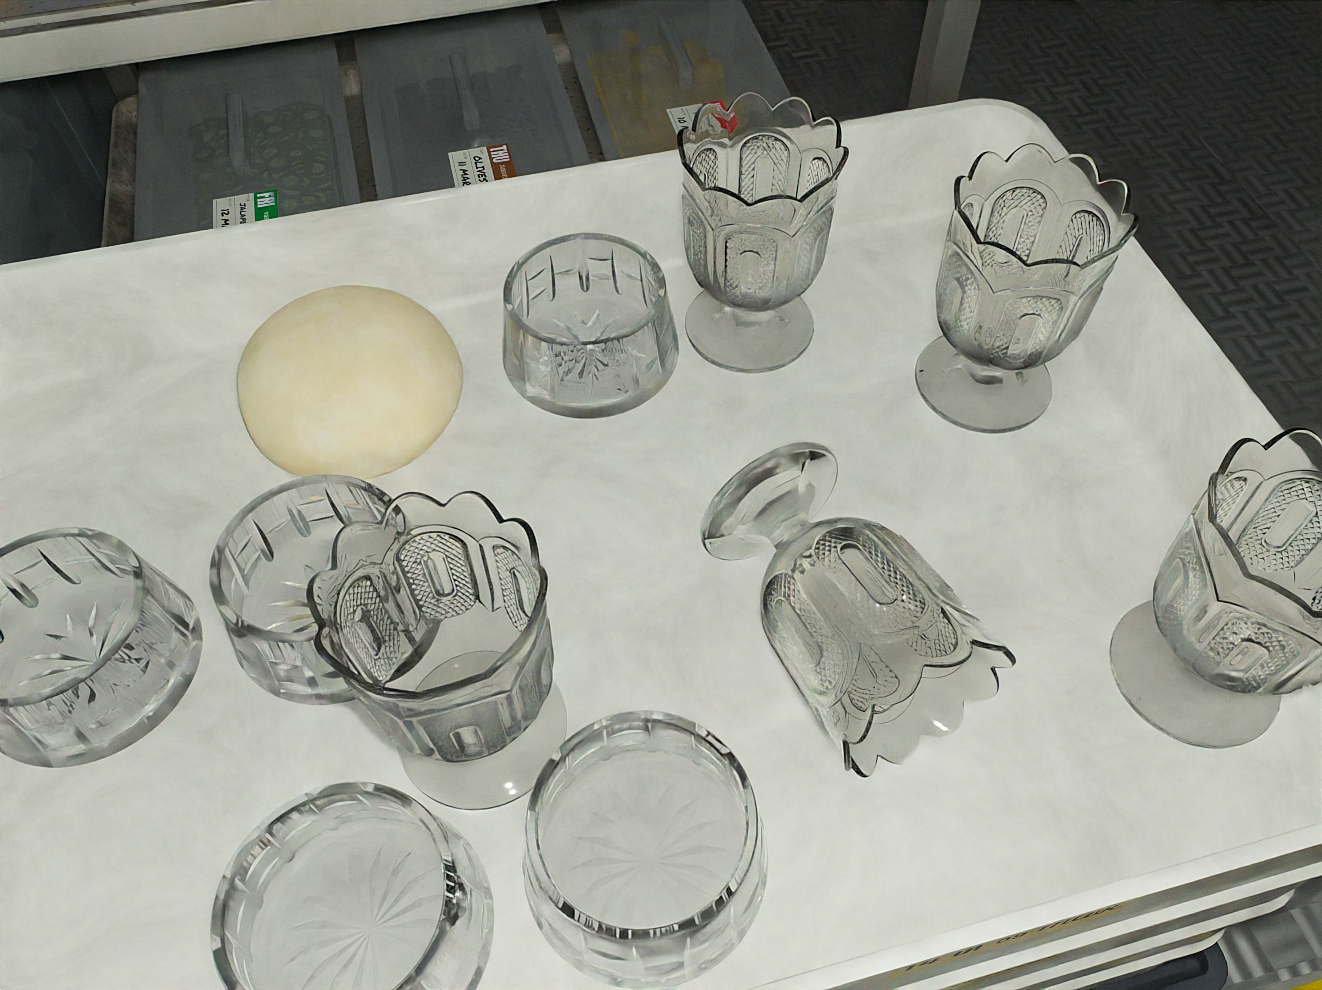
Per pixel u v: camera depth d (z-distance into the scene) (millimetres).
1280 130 1401
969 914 446
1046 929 405
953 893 452
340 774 485
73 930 446
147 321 616
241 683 512
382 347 565
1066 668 513
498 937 443
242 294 618
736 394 618
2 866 462
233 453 596
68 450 598
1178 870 378
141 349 631
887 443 596
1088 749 489
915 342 641
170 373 632
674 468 587
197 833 470
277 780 483
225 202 834
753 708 502
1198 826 467
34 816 475
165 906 451
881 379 624
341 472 564
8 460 594
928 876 456
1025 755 487
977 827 468
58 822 473
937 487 577
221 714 503
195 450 597
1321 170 1351
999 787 479
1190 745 489
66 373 629
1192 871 377
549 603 537
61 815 475
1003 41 1530
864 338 644
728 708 502
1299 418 1111
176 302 611
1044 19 1563
